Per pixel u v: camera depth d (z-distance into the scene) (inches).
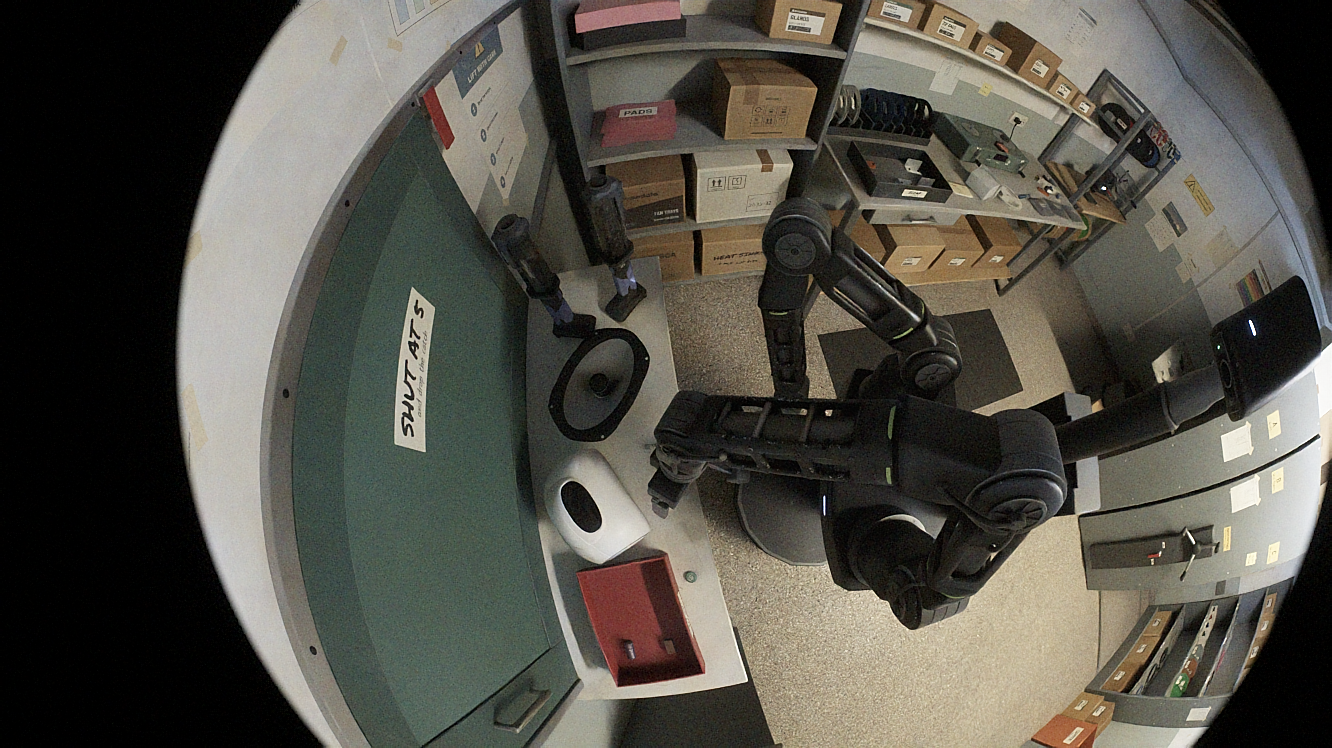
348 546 5.17
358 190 7.05
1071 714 36.49
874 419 11.26
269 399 3.07
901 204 43.82
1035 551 61.63
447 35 10.64
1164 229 56.36
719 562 55.34
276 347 3.63
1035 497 8.23
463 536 13.03
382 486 8.27
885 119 47.95
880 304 20.25
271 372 3.33
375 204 8.52
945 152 53.00
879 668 49.54
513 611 14.70
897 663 50.10
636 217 51.62
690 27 29.93
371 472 7.82
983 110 53.84
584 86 35.08
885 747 40.89
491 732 6.61
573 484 19.35
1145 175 57.00
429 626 7.60
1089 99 40.21
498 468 19.06
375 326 9.33
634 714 24.17
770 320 22.54
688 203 57.74
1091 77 39.21
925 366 21.30
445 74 11.23
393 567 7.22
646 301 30.90
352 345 7.67
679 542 23.83
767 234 18.00
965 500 10.04
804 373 27.10
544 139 36.35
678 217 54.30
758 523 49.91
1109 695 31.97
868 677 48.62
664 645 20.31
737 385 68.19
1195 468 31.79
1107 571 51.98
